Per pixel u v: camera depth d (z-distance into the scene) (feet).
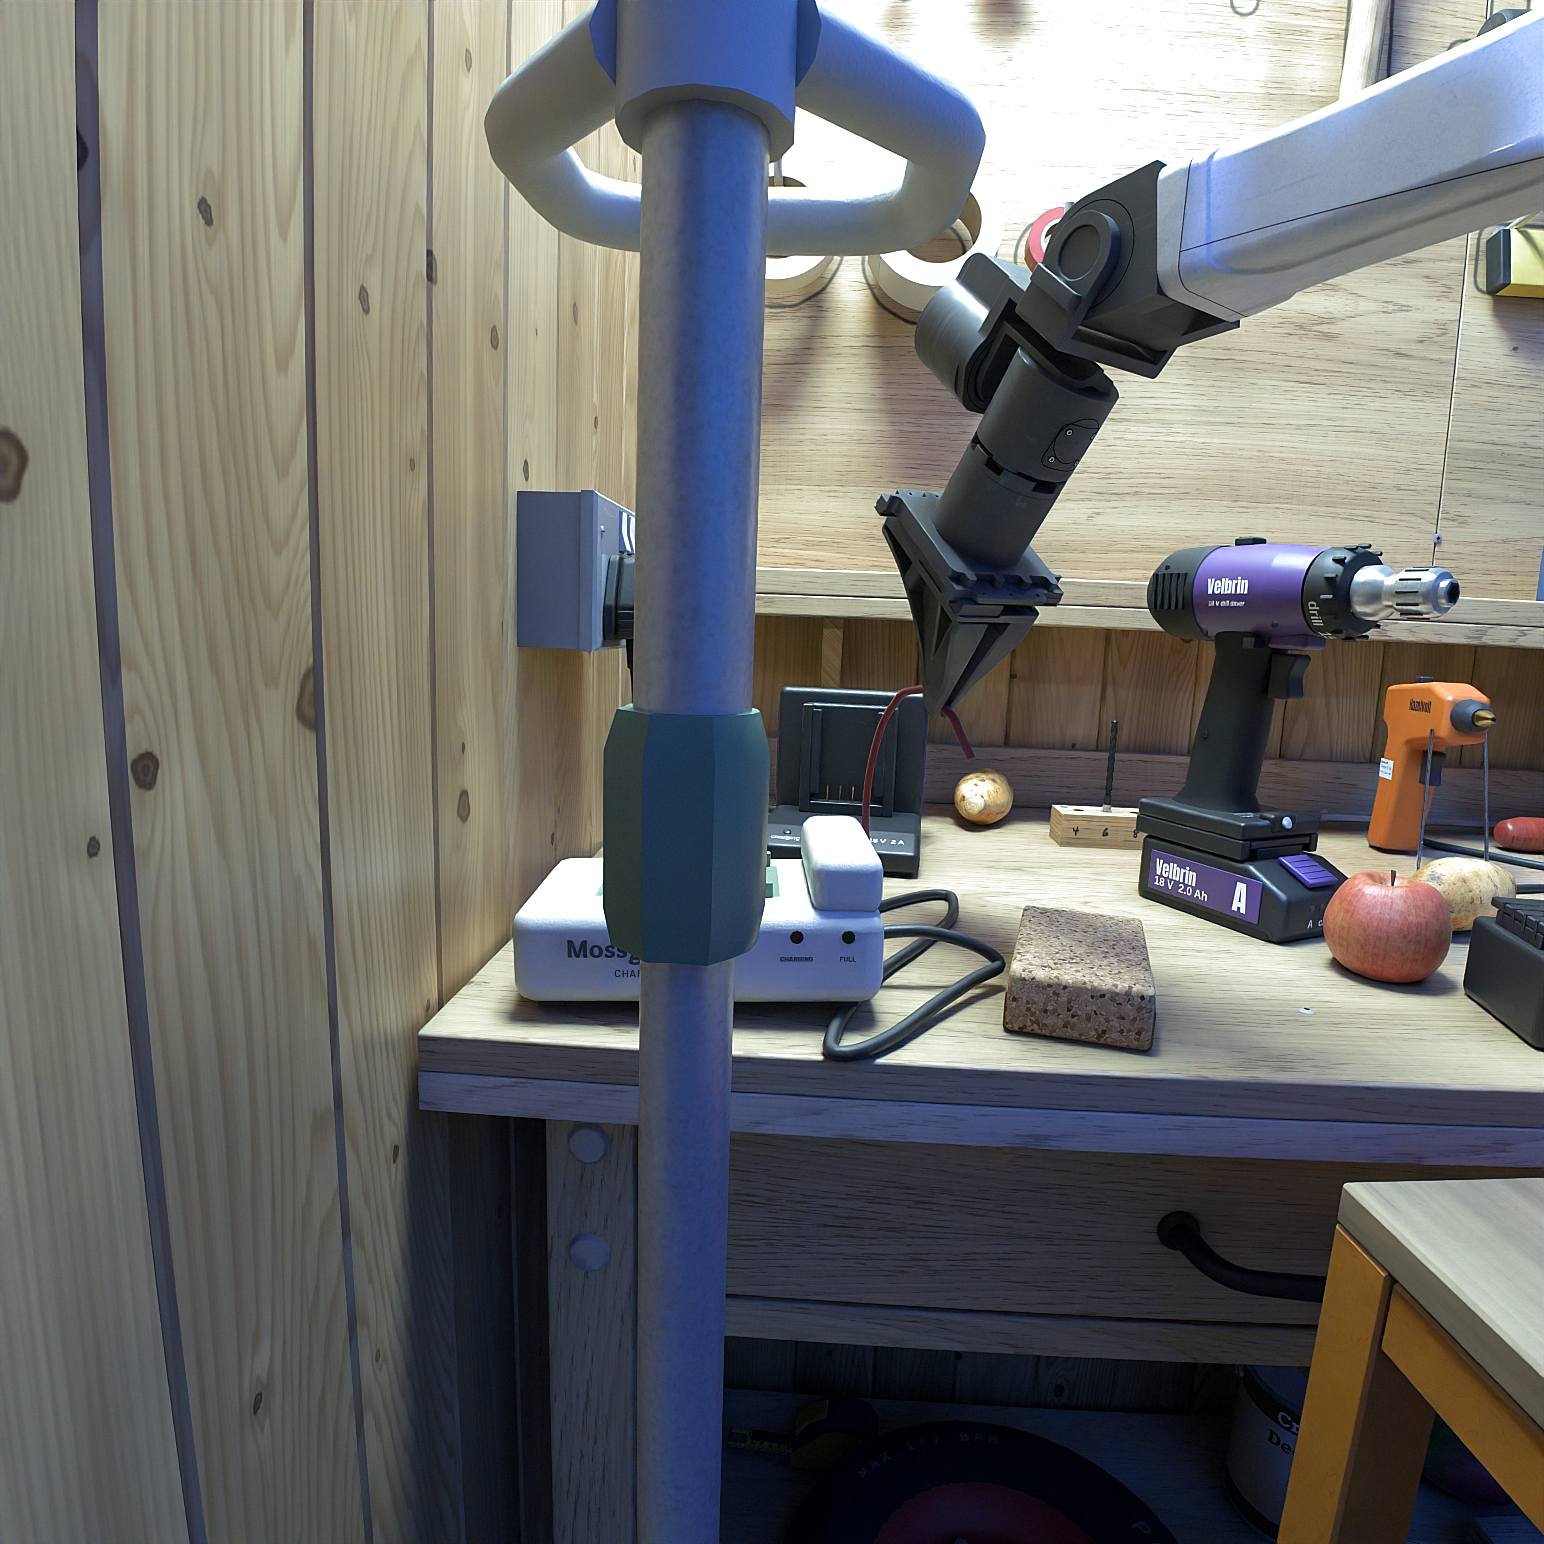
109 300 0.718
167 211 0.775
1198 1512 3.149
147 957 0.802
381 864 1.248
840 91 0.739
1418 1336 0.926
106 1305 0.758
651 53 0.667
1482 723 2.266
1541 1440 0.769
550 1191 1.567
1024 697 3.261
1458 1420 0.864
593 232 1.098
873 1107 1.329
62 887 0.705
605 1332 1.604
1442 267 2.865
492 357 1.563
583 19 0.715
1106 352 1.465
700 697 0.755
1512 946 1.479
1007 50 2.839
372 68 1.101
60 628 0.692
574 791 2.236
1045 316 1.423
